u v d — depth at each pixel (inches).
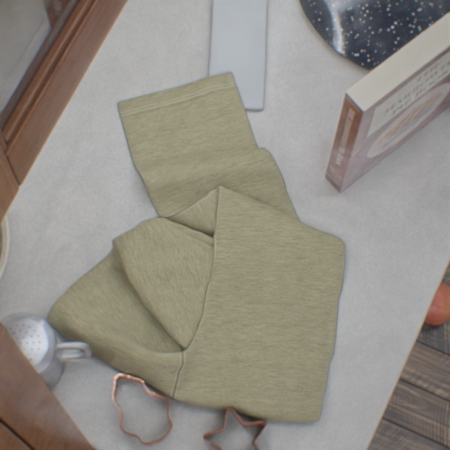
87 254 52.32
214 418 50.07
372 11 55.43
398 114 48.88
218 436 49.82
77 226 52.73
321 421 50.09
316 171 53.74
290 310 50.56
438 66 47.05
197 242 50.88
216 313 50.43
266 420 50.07
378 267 52.33
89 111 54.53
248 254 51.08
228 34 55.55
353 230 52.86
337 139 49.03
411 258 52.48
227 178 52.58
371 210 53.18
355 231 52.85
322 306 51.43
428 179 53.70
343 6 55.61
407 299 51.87
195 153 53.65
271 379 49.55
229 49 55.30
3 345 28.46
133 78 55.10
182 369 49.31
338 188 53.03
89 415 50.02
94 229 52.69
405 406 86.57
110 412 50.07
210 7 56.37
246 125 54.16
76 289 51.05
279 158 53.91
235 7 56.03
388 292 51.96
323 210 53.14
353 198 53.35
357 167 51.49
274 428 49.97
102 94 54.82
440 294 85.95
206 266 50.61
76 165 53.66
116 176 53.52
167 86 54.99
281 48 55.72
